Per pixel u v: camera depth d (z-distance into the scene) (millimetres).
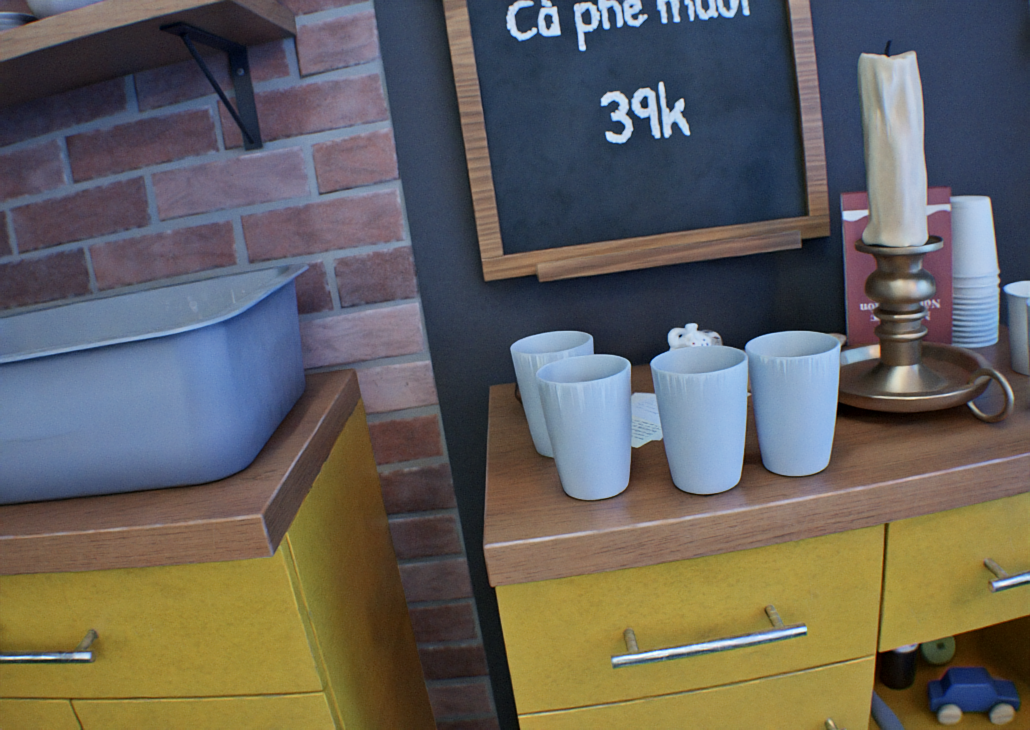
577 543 593
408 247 963
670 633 645
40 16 697
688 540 593
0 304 978
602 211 937
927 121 915
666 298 977
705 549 595
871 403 680
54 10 686
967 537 624
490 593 1088
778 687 663
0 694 672
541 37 883
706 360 651
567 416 616
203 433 645
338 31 892
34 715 677
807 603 639
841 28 887
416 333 990
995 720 821
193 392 632
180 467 652
